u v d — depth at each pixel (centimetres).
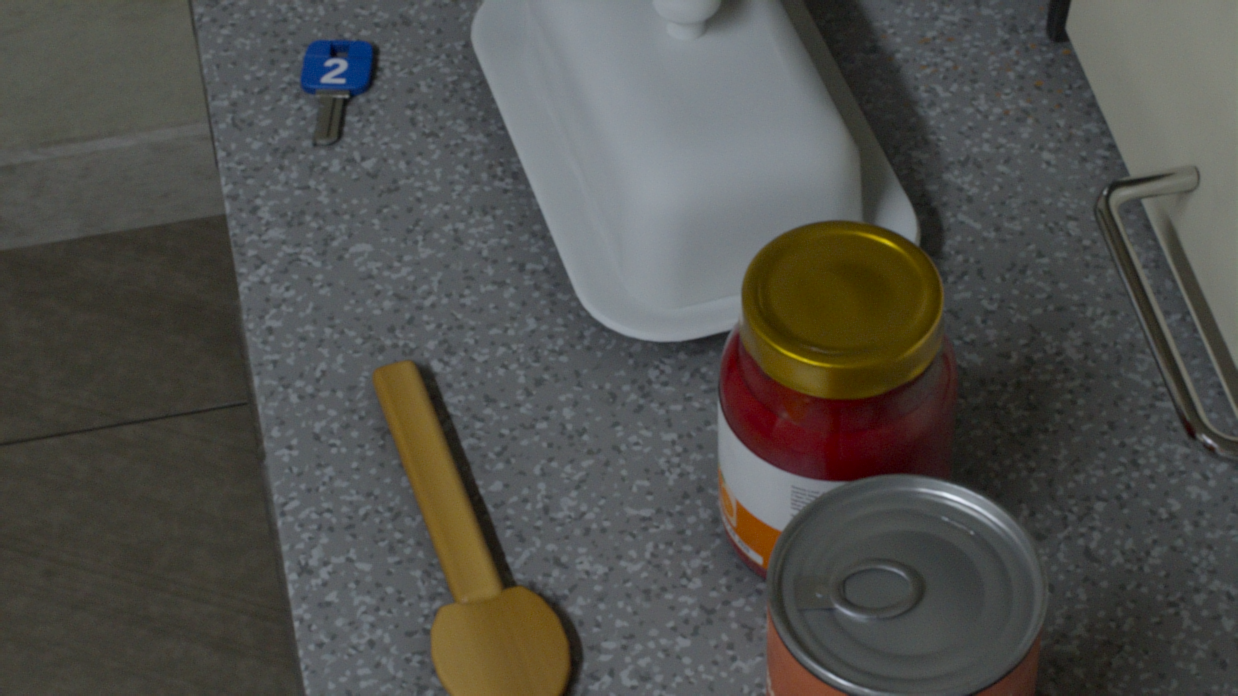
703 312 104.2
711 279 103.8
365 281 106.5
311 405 102.9
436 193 109.3
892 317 90.6
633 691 94.9
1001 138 110.4
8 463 220.3
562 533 99.0
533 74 111.6
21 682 207.5
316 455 101.4
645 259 103.1
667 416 102.2
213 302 230.1
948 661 82.3
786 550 84.9
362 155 110.6
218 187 234.0
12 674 208.0
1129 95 106.9
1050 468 100.3
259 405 103.0
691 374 103.4
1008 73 112.6
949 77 112.5
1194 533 98.4
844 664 82.3
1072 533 98.5
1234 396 100.2
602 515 99.5
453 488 99.1
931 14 114.8
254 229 108.3
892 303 91.0
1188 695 94.2
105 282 231.7
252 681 207.1
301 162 110.5
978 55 113.3
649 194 101.7
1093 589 97.0
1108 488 99.7
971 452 100.8
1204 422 94.0
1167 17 104.1
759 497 94.1
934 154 109.9
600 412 102.4
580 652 95.9
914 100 111.8
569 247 105.2
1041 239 107.1
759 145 102.0
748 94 103.4
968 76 112.5
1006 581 84.0
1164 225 104.9
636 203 102.0
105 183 231.4
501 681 94.3
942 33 114.1
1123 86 107.4
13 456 220.7
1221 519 98.7
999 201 108.3
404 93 112.7
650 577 97.8
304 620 97.0
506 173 109.8
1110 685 94.6
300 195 109.4
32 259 233.5
